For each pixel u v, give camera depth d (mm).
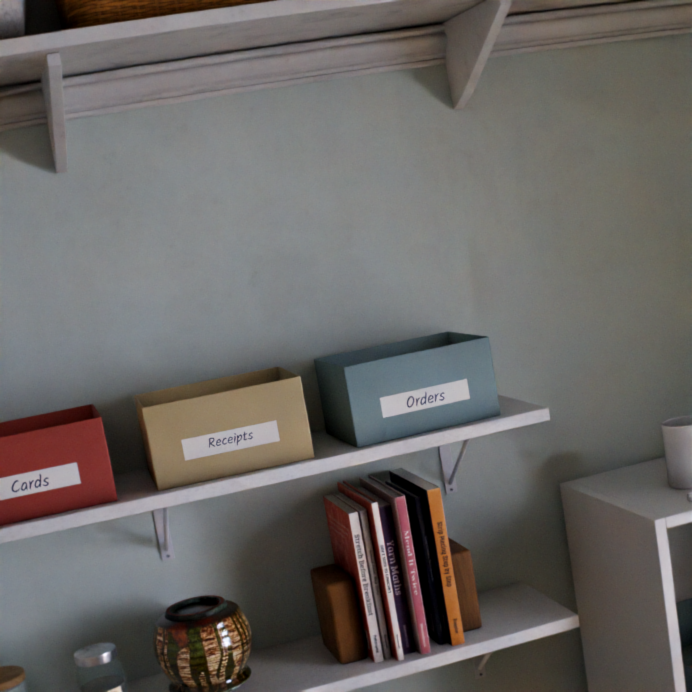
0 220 1876
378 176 2032
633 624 1937
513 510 2131
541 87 2099
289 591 2033
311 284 2013
